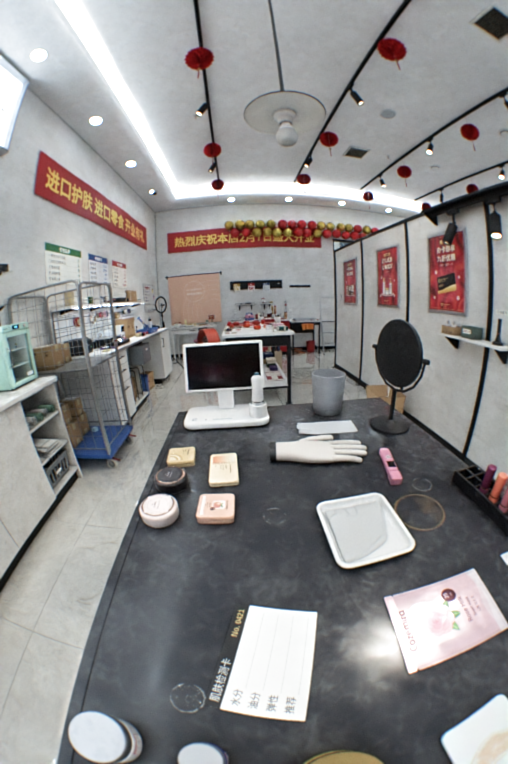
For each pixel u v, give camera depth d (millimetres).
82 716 77
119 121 1836
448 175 3169
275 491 512
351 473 548
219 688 161
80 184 2182
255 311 6167
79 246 2460
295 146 3138
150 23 651
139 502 475
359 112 2083
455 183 3335
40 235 1736
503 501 321
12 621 572
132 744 69
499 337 1252
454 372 1840
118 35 681
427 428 2227
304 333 6409
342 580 303
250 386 846
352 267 3589
